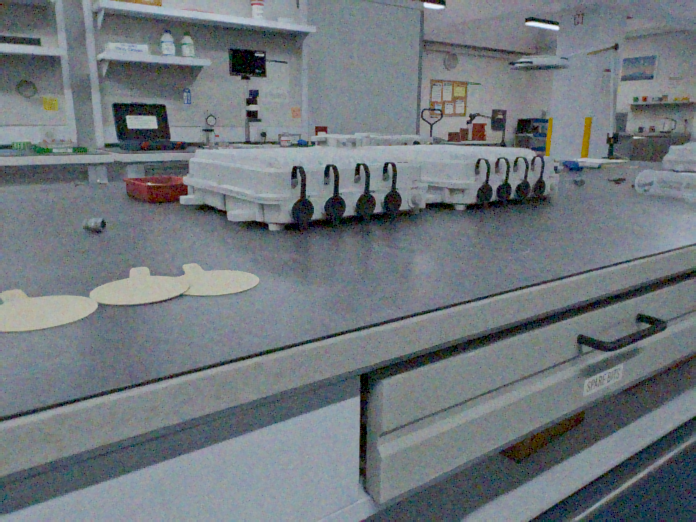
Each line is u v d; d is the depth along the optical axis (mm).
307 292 488
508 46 9929
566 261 608
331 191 800
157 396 321
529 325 586
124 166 2867
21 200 1048
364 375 712
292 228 788
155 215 890
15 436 281
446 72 9397
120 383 315
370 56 4409
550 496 1229
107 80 3304
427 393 487
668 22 7112
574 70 6026
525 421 589
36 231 752
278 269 565
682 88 8429
